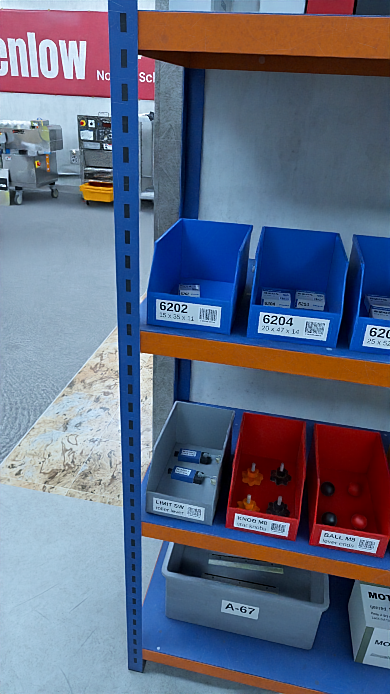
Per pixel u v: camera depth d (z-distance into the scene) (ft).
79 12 18.749
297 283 3.167
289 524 3.084
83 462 6.271
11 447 6.465
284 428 3.689
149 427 6.985
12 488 5.812
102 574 4.840
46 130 18.213
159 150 3.588
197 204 3.719
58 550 5.066
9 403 7.351
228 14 1.881
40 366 8.358
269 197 3.612
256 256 2.517
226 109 3.408
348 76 3.175
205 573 4.493
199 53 3.261
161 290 2.844
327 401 4.279
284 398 4.354
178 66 3.317
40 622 4.379
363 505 3.442
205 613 3.992
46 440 6.625
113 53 2.015
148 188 19.714
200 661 3.826
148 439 6.744
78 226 16.844
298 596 4.349
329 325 2.444
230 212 3.719
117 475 6.089
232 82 3.326
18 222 16.953
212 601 3.904
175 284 3.184
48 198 20.774
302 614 3.754
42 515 5.468
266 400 4.401
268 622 3.881
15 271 12.522
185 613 4.046
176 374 4.376
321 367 2.469
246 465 3.758
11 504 5.590
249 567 4.582
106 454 6.428
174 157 3.588
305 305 2.910
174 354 2.611
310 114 3.316
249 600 3.806
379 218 3.522
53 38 19.342
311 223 3.634
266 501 3.433
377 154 3.342
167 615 4.113
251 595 3.724
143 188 21.315
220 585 3.766
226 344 2.520
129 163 2.202
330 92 3.235
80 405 7.389
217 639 3.986
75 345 9.094
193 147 3.542
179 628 4.053
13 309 10.413
